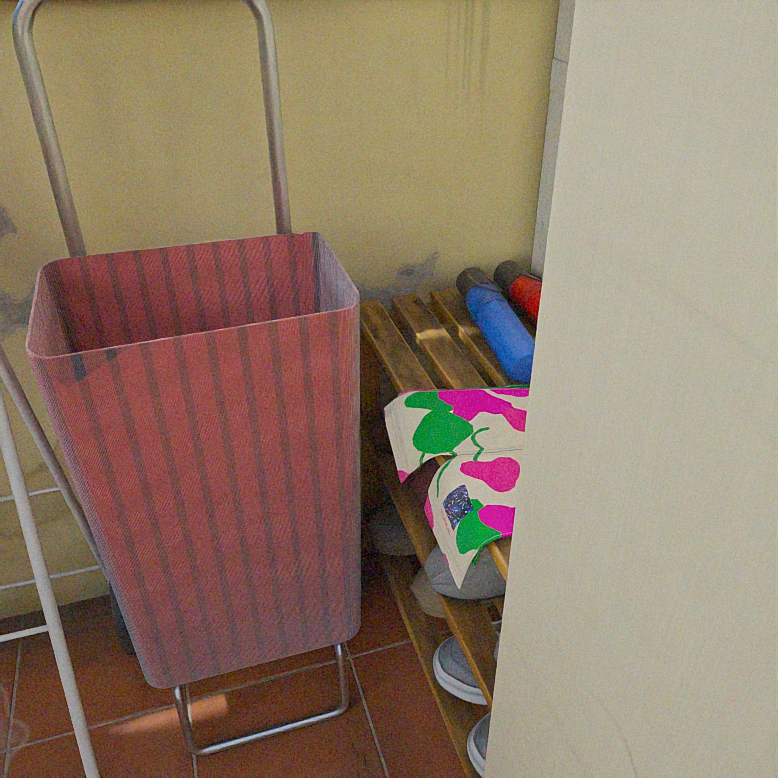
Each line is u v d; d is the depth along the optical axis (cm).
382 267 110.8
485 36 97.1
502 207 111.4
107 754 104.8
